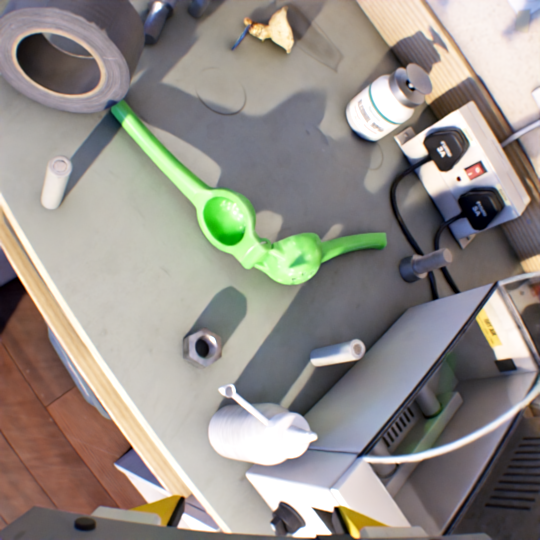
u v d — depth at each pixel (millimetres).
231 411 388
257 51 557
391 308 556
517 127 643
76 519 117
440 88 678
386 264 570
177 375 411
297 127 555
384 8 669
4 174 376
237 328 452
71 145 413
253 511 411
